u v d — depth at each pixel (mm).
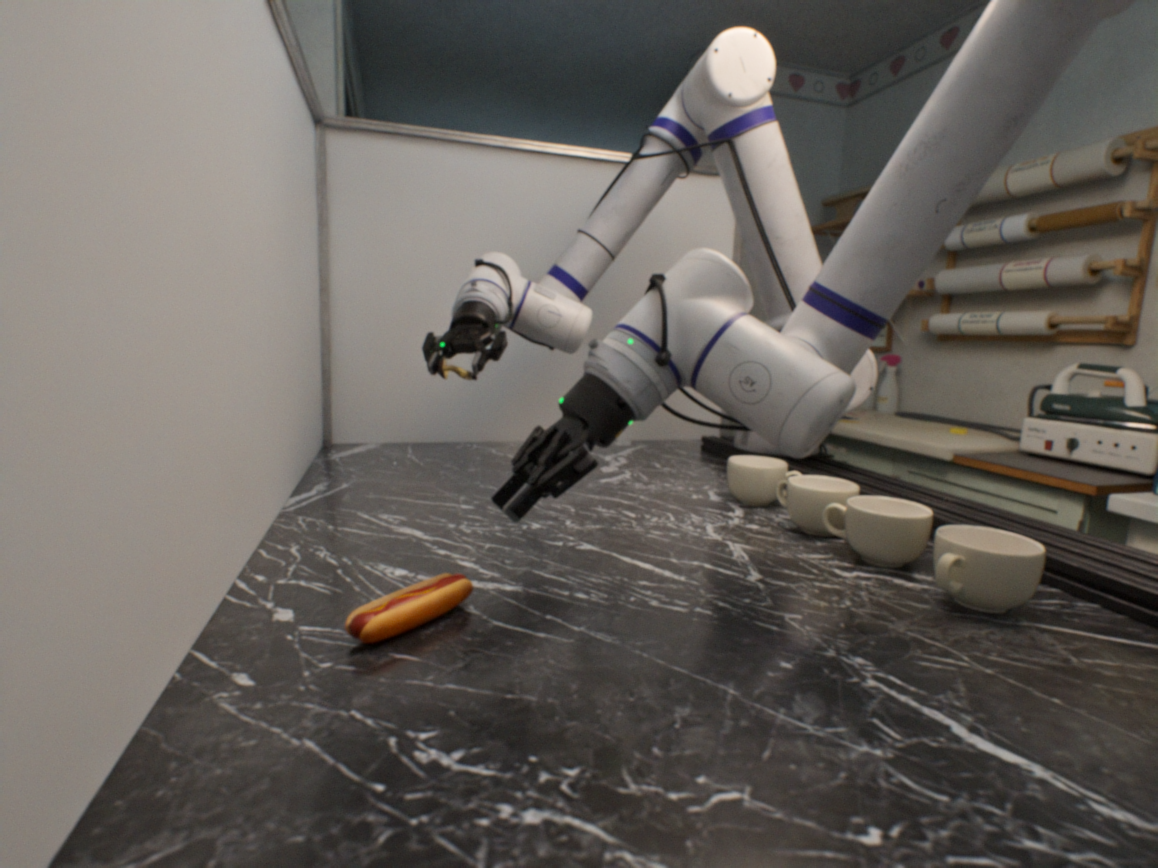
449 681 527
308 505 1034
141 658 456
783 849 364
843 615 687
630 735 464
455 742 449
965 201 643
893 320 2533
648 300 674
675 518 1040
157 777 403
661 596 719
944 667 582
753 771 430
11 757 303
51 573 338
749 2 2224
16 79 310
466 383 1670
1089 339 1811
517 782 411
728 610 689
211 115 638
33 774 321
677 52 2629
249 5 808
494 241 1634
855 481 1218
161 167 501
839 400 585
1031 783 429
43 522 331
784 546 916
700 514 1070
